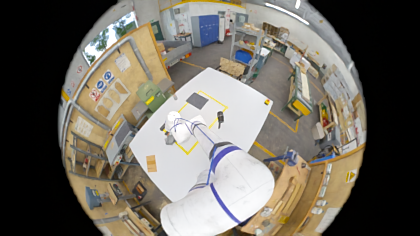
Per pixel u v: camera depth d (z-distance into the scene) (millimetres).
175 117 643
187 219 109
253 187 132
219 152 249
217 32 3596
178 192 828
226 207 118
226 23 3911
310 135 1934
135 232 389
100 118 865
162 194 1503
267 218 640
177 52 2244
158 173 906
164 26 3156
